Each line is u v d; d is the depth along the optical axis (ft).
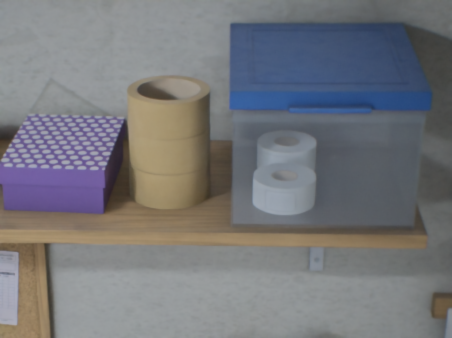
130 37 5.065
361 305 5.601
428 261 5.464
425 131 5.166
